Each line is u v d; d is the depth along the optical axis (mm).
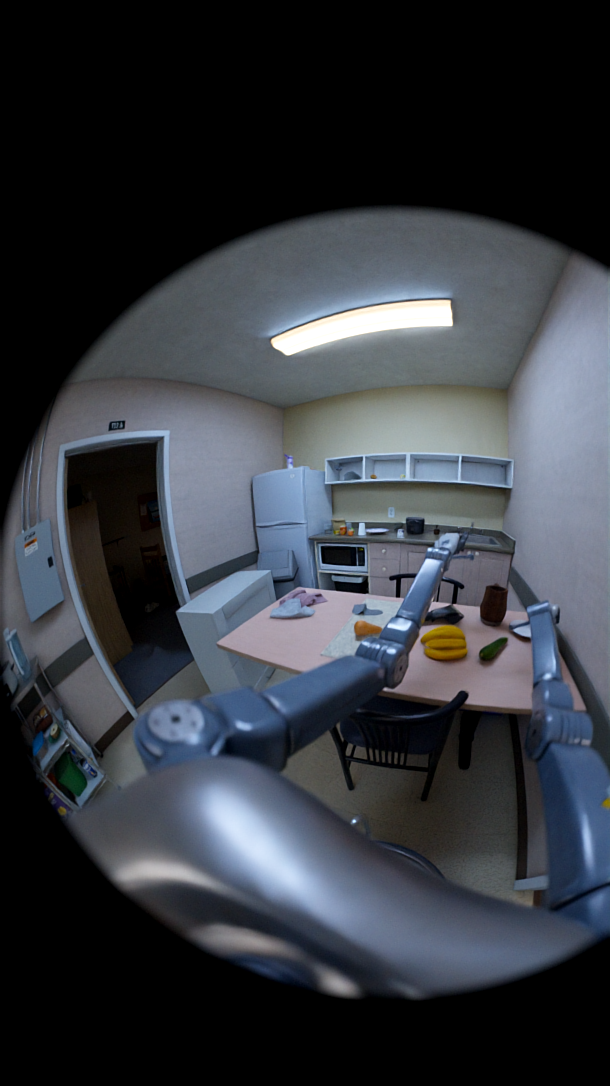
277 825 73
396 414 2059
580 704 591
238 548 2160
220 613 1143
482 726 1333
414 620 649
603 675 547
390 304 633
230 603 1242
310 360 1241
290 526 2160
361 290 497
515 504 1800
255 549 2417
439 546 920
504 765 1059
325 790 950
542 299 331
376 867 68
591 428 549
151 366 437
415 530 2256
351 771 1069
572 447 736
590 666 633
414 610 669
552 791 223
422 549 2036
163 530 1318
